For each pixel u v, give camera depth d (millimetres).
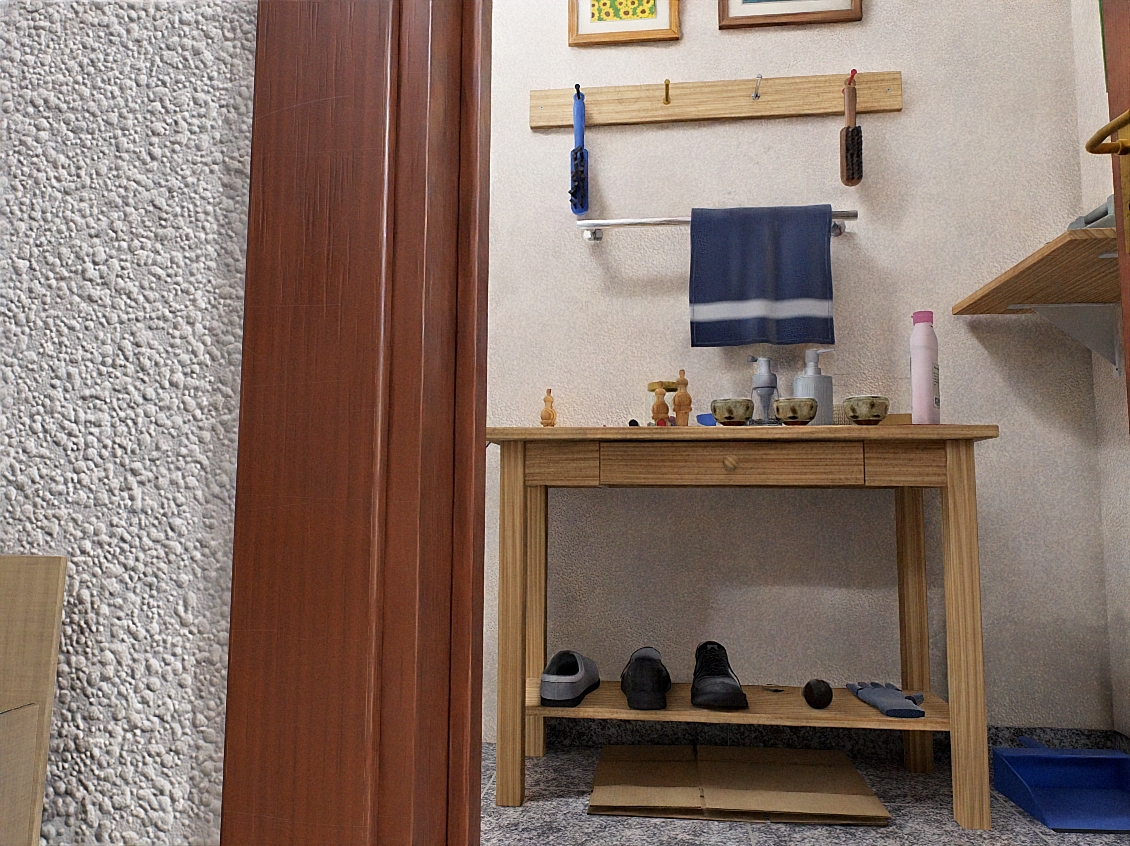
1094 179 1743
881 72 1854
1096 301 1657
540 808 1433
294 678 339
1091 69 1753
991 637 1725
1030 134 1820
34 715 319
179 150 384
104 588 366
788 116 1880
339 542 343
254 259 360
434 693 373
